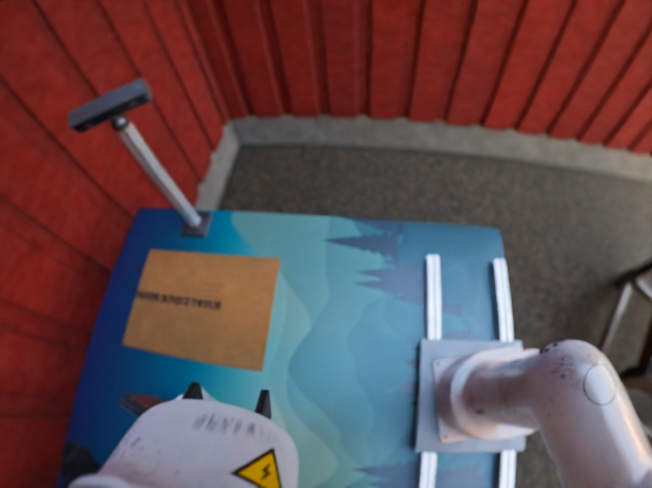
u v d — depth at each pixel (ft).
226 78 4.486
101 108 1.104
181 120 3.795
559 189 4.926
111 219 2.806
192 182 4.278
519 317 3.957
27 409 1.725
